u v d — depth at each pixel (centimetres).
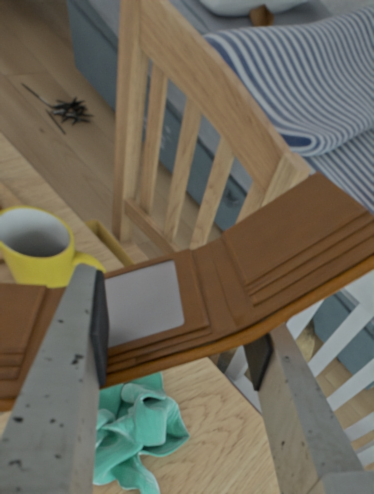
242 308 12.0
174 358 11.3
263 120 51.7
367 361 147.7
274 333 11.7
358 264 10.7
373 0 175.7
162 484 46.0
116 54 134.7
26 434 7.0
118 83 62.6
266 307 11.4
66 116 148.1
